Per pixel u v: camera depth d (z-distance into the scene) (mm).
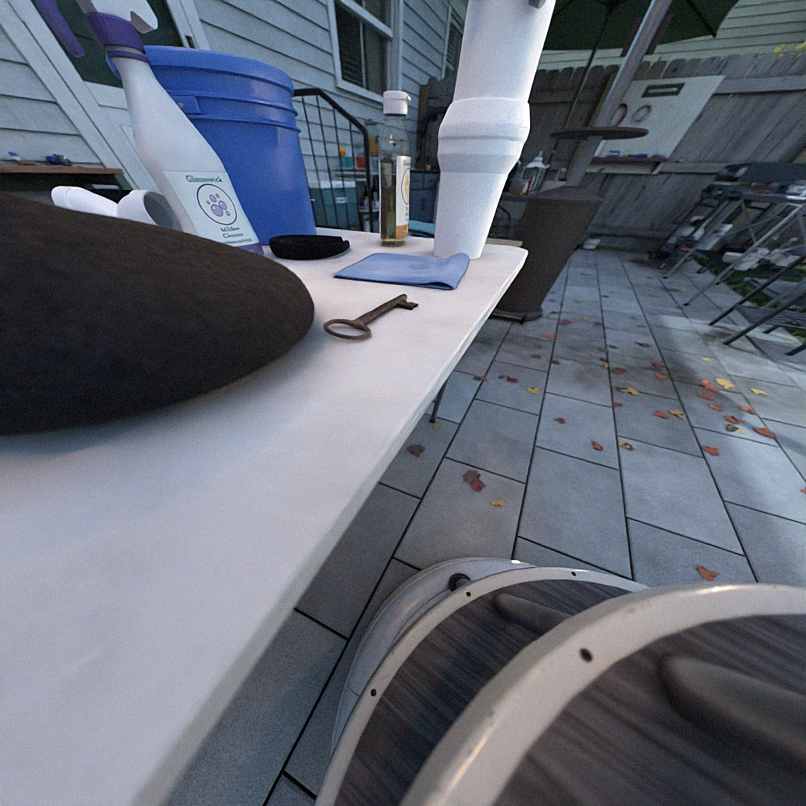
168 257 142
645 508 794
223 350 132
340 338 221
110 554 95
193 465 124
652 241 3482
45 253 114
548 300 2120
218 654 76
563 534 731
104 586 87
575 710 107
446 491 823
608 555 692
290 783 426
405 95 348
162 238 152
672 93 2528
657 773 96
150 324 115
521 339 1598
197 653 76
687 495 830
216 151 365
